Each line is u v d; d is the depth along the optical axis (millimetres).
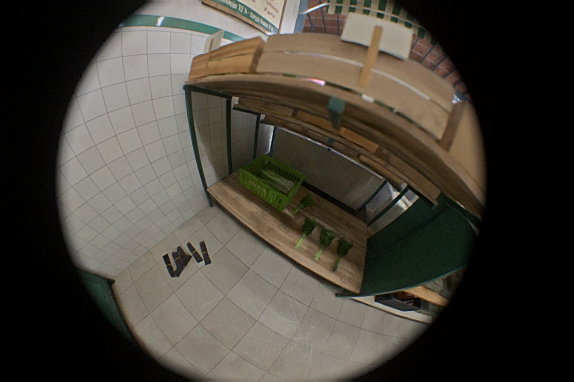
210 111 603
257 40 181
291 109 526
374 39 79
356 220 826
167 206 626
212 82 299
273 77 198
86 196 166
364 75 120
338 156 1045
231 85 312
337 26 4363
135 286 332
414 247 299
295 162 1373
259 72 215
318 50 140
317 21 4627
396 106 112
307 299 553
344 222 799
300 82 178
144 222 493
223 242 785
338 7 443
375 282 400
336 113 173
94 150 172
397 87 99
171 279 482
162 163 499
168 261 543
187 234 753
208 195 883
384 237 566
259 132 1135
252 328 387
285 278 660
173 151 530
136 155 357
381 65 99
